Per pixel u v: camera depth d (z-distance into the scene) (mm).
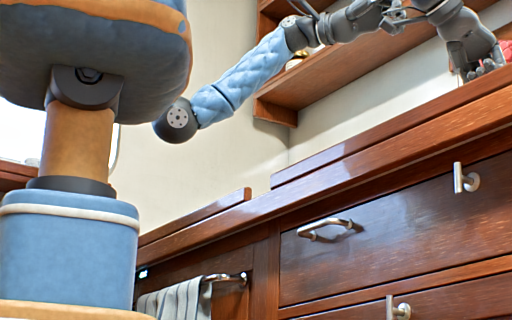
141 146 2171
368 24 1630
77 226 1089
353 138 1303
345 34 1626
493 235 1073
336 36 1629
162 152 2202
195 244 1681
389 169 1229
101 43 1133
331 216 1378
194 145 2264
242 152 2347
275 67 1649
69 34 1118
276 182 1467
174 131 1583
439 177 1181
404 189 1239
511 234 1048
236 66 1634
